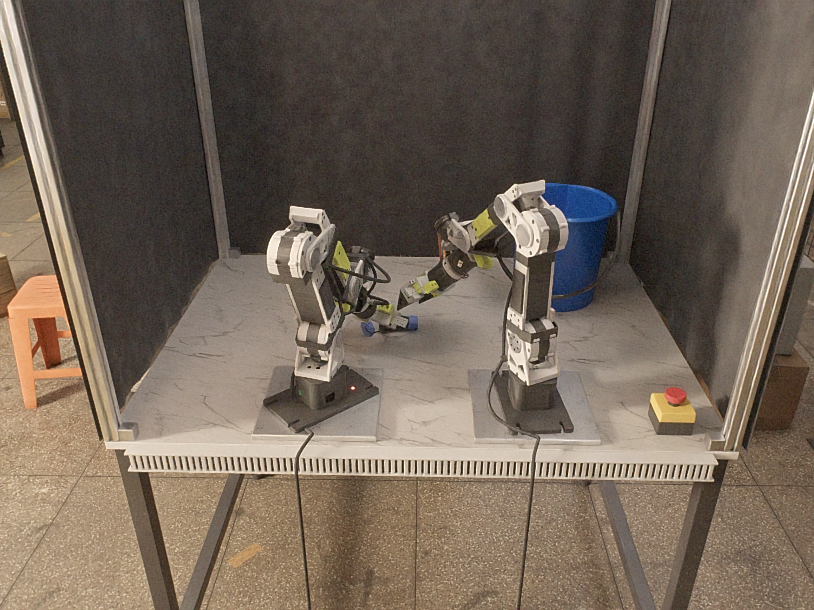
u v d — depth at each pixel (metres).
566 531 2.289
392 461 1.333
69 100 1.238
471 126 1.949
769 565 2.169
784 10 1.217
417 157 1.991
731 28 1.412
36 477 2.507
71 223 1.172
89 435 2.713
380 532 2.284
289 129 1.956
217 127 1.961
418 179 2.021
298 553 2.207
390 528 2.299
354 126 1.953
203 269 1.985
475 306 1.852
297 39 1.848
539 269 1.326
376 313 1.623
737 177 1.389
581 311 1.829
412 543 2.243
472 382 1.523
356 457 1.331
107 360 1.310
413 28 1.831
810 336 3.378
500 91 1.899
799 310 2.578
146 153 1.572
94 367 1.292
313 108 1.934
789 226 1.125
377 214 2.074
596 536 2.271
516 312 1.370
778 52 1.235
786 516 2.349
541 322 1.379
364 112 1.937
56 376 2.821
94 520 2.327
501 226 1.406
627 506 2.388
